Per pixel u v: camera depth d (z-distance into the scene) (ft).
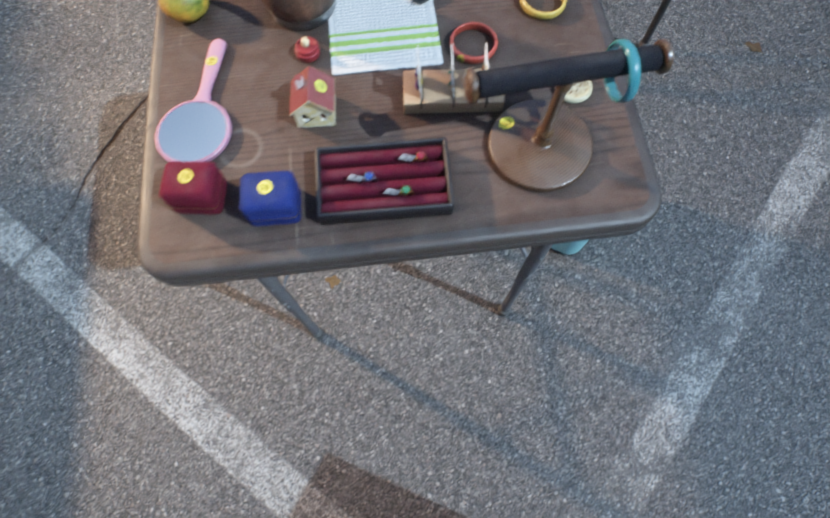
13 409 4.506
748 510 4.171
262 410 4.484
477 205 2.414
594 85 2.621
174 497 4.261
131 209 5.122
